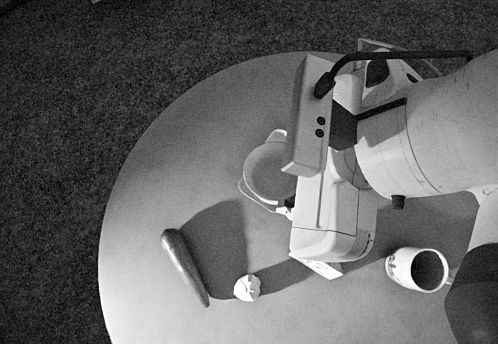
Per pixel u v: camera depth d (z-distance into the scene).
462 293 0.152
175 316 0.521
